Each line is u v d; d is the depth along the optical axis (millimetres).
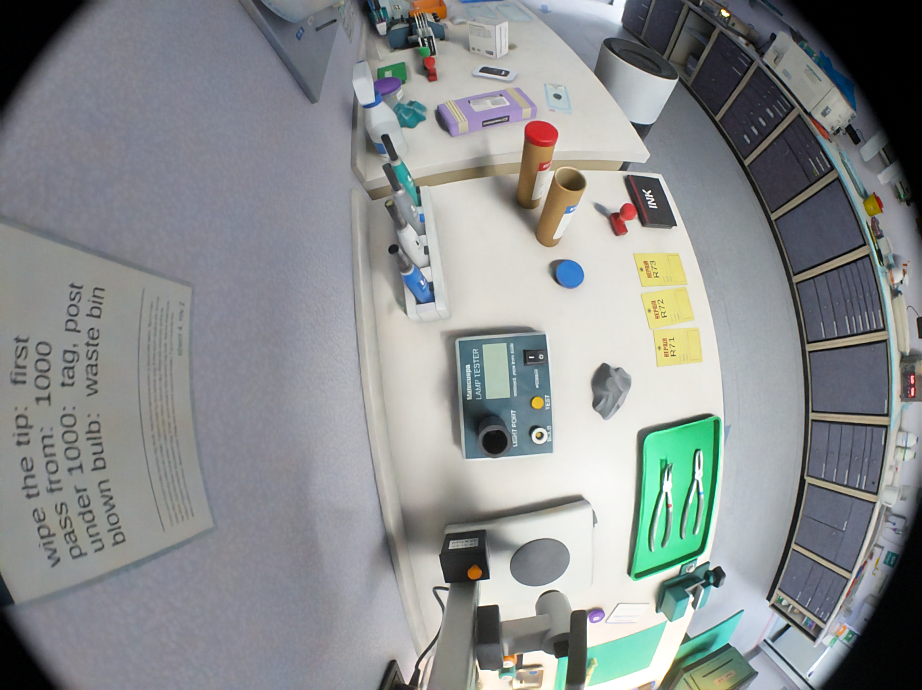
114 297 78
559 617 210
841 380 497
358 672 191
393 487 407
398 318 444
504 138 440
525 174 342
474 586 309
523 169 337
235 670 77
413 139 469
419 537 414
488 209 434
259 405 194
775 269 996
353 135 437
